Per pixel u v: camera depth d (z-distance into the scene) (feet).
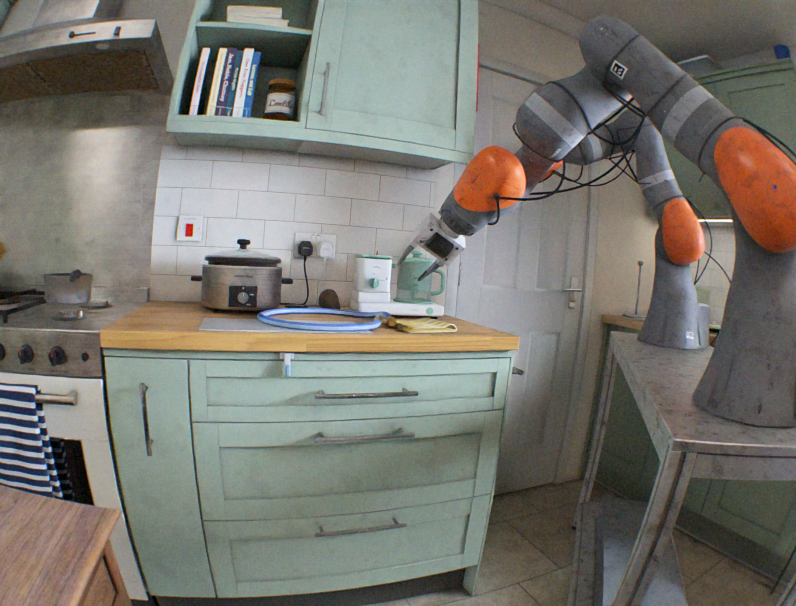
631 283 6.984
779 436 1.475
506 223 5.996
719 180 1.857
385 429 3.499
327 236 5.035
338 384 3.339
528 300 6.271
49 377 2.477
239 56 3.637
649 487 5.649
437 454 3.735
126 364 2.722
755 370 1.718
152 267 4.383
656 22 5.122
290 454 3.269
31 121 3.507
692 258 3.978
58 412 2.523
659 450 1.805
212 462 3.027
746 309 1.816
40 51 2.346
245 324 3.313
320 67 3.786
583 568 3.907
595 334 6.791
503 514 5.996
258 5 4.278
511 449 6.536
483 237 5.877
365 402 3.436
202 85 3.577
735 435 1.558
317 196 4.956
